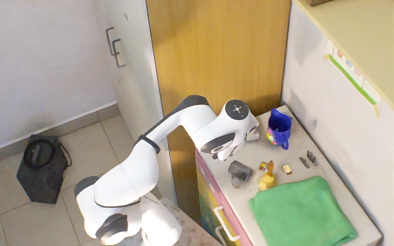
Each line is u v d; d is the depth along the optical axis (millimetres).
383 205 1845
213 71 2011
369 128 1749
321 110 2039
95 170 3221
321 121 2075
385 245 1935
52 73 3006
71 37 2878
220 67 2012
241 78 2118
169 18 1716
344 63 1742
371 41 1262
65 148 3334
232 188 2063
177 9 1702
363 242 1890
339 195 2019
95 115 3419
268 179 2014
